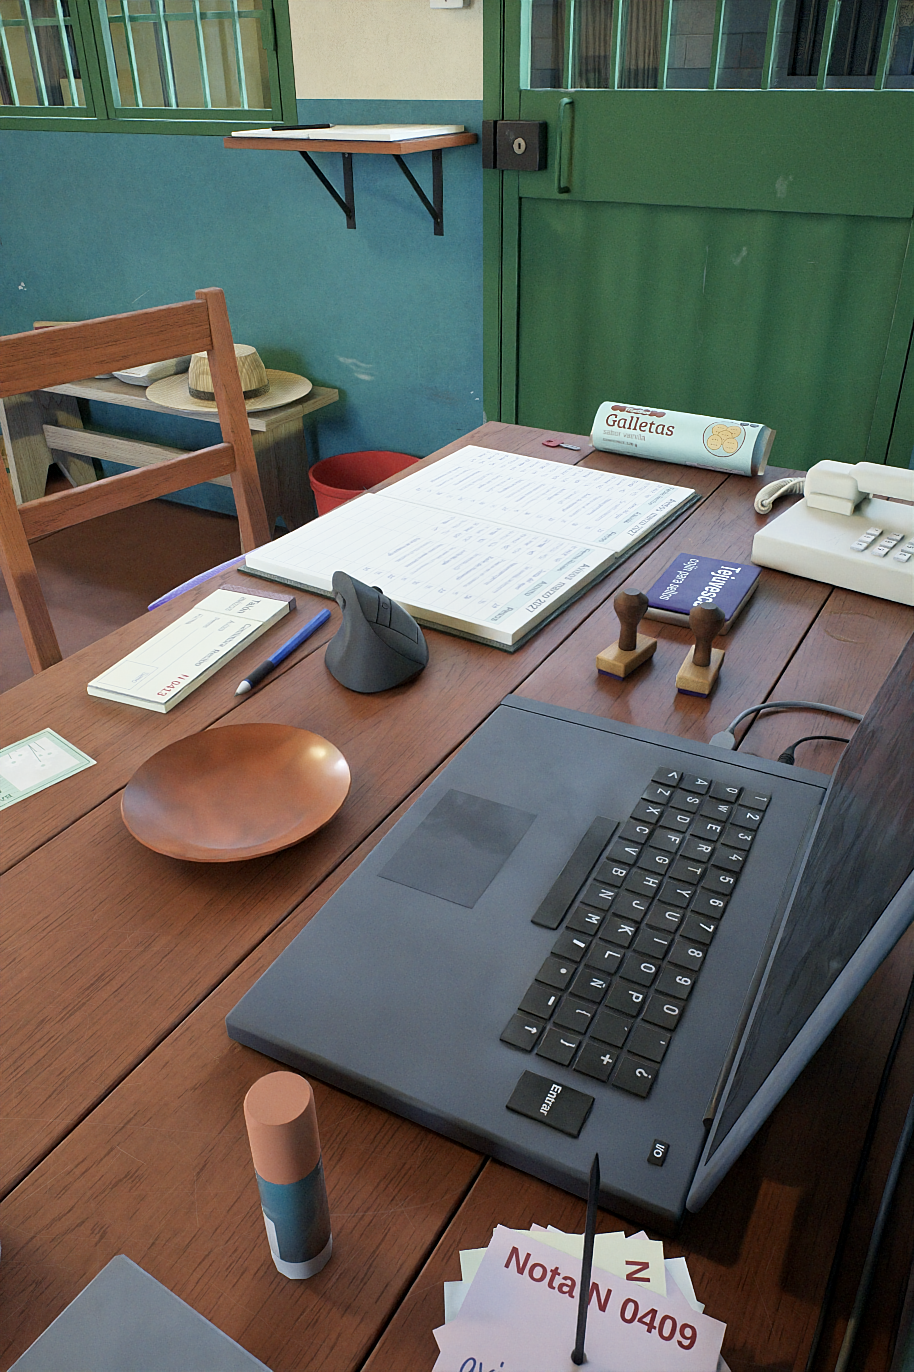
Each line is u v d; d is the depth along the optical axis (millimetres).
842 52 7151
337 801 644
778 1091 351
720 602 867
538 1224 427
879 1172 445
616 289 2206
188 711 765
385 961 529
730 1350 385
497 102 2129
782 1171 446
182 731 742
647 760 675
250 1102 368
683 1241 420
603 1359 345
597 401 2345
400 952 534
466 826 620
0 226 3012
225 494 3049
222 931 572
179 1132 465
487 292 2333
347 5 2198
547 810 632
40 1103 479
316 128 2193
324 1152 456
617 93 2009
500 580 916
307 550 977
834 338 2032
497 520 1042
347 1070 473
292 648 835
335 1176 446
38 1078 491
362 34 2210
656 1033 486
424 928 548
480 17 2072
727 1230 424
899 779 392
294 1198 381
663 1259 374
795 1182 441
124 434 3150
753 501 1106
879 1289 403
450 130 2140
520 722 716
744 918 551
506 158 2141
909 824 333
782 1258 414
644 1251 377
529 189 2182
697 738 727
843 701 766
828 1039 505
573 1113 450
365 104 2276
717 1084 456
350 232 2440
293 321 2640
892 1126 464
